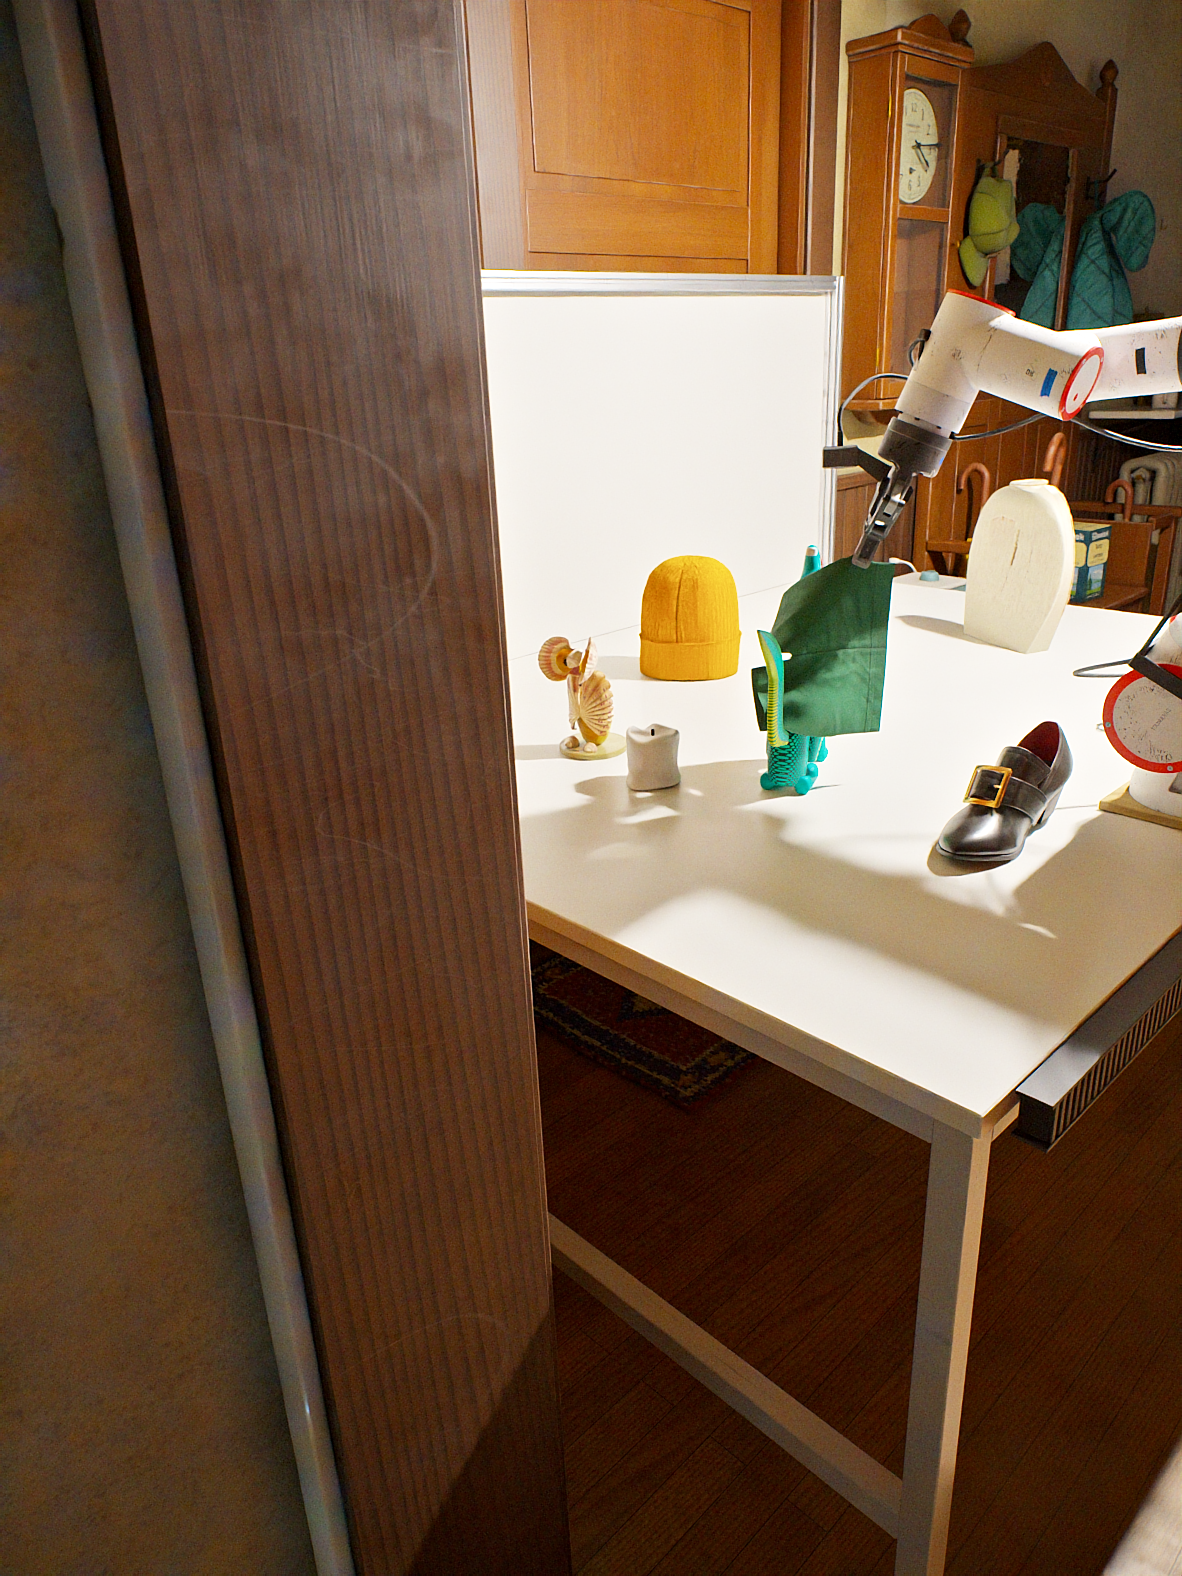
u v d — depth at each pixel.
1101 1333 1.459
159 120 0.501
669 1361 1.447
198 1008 0.680
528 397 1.985
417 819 0.701
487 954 0.773
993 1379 1.401
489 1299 0.863
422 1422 0.840
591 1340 1.483
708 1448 1.331
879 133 2.565
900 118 2.539
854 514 3.002
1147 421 4.252
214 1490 0.779
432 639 0.676
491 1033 0.795
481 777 0.731
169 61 0.498
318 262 0.569
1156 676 1.115
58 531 0.560
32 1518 0.681
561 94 2.106
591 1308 1.533
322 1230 0.724
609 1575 1.198
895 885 1.167
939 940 1.057
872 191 2.615
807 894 1.157
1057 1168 1.749
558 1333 1.496
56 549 0.561
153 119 0.499
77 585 0.572
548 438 2.039
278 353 0.566
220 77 0.515
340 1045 0.699
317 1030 0.684
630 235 2.305
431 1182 0.786
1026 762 1.232
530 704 1.828
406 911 0.712
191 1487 0.763
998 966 1.009
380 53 0.567
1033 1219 1.650
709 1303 1.532
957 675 1.876
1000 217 2.887
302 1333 0.749
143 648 0.592
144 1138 0.675
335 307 0.582
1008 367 1.188
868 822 1.322
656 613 1.895
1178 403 4.083
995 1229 1.636
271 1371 0.790
